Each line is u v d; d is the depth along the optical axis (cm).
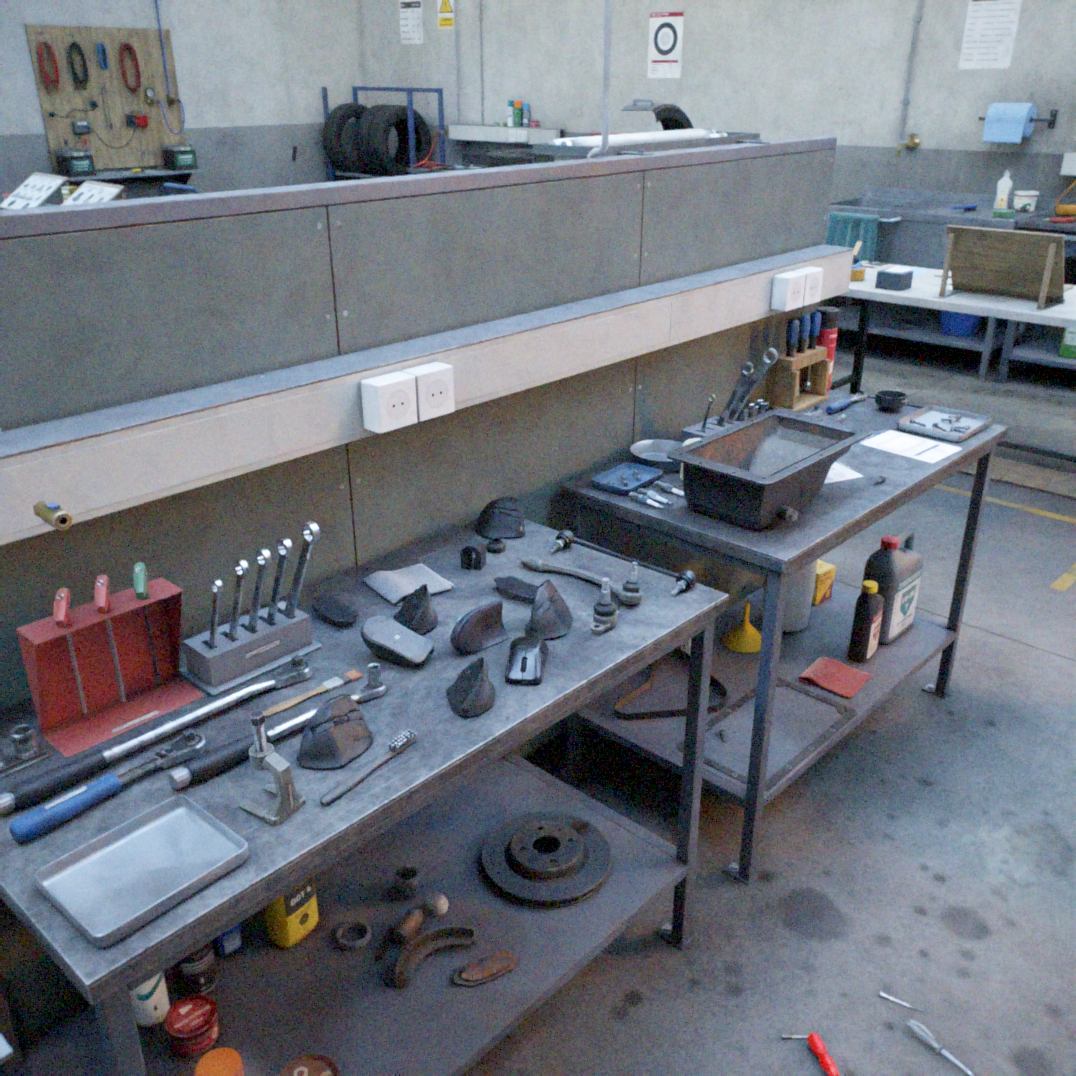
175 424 151.5
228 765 139.0
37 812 127.7
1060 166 598.6
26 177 783.4
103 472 145.4
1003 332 631.9
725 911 227.2
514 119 852.1
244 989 181.2
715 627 297.0
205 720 150.2
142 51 817.4
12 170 775.2
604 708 259.6
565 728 267.7
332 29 933.2
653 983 209.5
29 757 140.9
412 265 187.8
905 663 279.2
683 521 215.7
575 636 172.1
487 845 210.9
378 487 197.0
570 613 177.4
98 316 148.9
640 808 258.5
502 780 233.4
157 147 846.5
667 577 192.0
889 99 651.8
